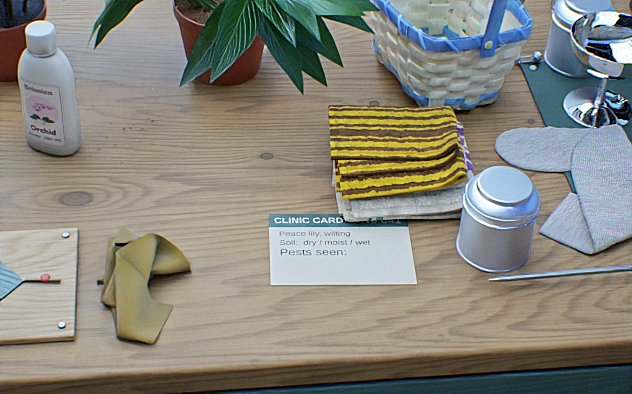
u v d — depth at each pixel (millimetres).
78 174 1343
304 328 1189
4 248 1242
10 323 1167
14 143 1378
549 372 1212
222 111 1437
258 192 1333
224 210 1310
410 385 1198
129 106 1437
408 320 1202
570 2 1474
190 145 1388
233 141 1397
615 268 1244
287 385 1176
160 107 1438
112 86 1464
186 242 1271
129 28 1556
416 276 1248
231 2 1296
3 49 1421
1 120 1408
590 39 1442
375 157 1313
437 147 1325
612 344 1193
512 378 1209
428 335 1188
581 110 1453
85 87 1461
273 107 1447
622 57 1435
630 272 1265
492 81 1421
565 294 1237
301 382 1175
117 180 1339
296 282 1233
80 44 1526
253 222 1298
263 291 1223
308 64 1372
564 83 1501
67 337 1160
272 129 1416
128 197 1319
